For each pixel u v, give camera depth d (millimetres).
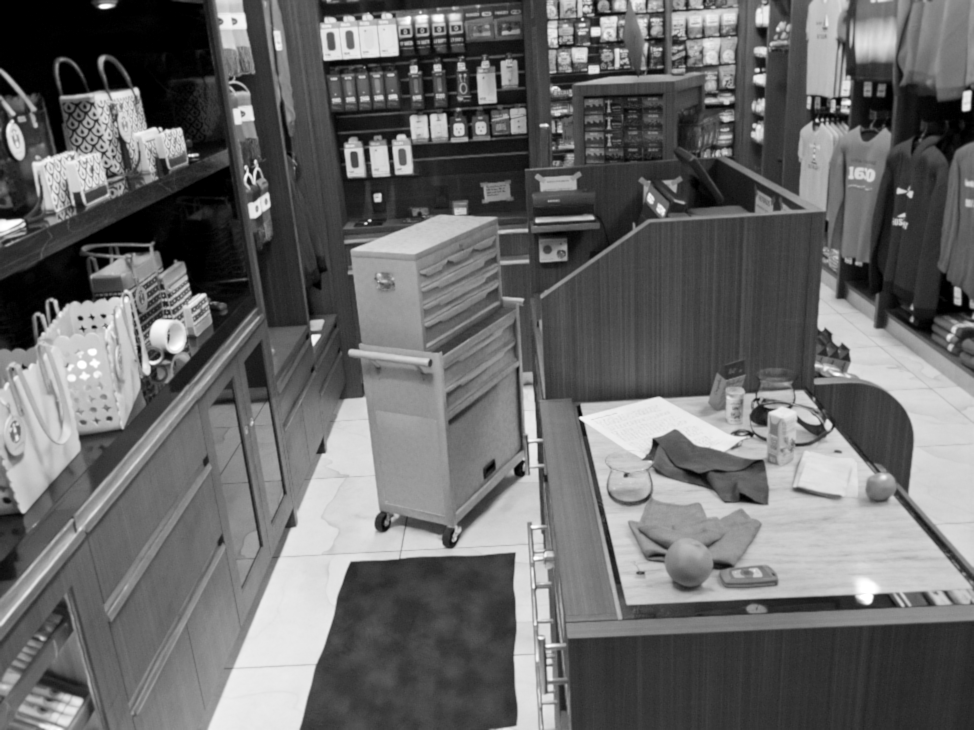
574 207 2743
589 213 2748
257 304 3181
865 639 1242
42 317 1997
